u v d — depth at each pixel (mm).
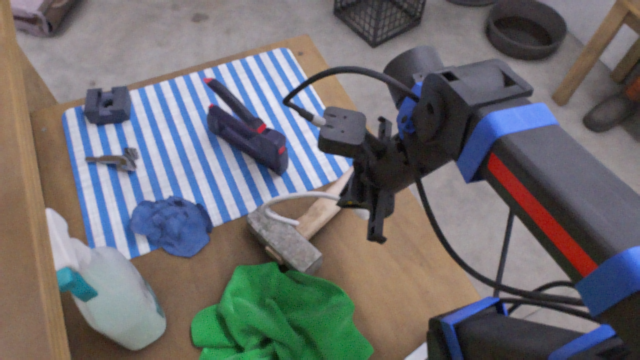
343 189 575
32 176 243
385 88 2121
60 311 213
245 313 618
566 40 2349
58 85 2059
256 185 759
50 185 747
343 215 737
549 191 283
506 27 2368
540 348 349
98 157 760
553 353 332
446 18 2408
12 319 196
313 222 692
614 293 249
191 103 849
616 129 2038
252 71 899
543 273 1657
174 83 875
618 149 1978
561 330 374
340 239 714
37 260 211
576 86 1992
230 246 701
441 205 1795
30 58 2143
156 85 870
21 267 208
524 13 2396
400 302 664
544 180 288
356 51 2248
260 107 850
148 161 777
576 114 2078
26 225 220
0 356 188
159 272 675
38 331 194
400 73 450
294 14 2381
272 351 609
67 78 2083
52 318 201
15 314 197
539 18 2374
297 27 2327
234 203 739
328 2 2444
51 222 410
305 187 760
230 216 726
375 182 499
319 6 2423
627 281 240
